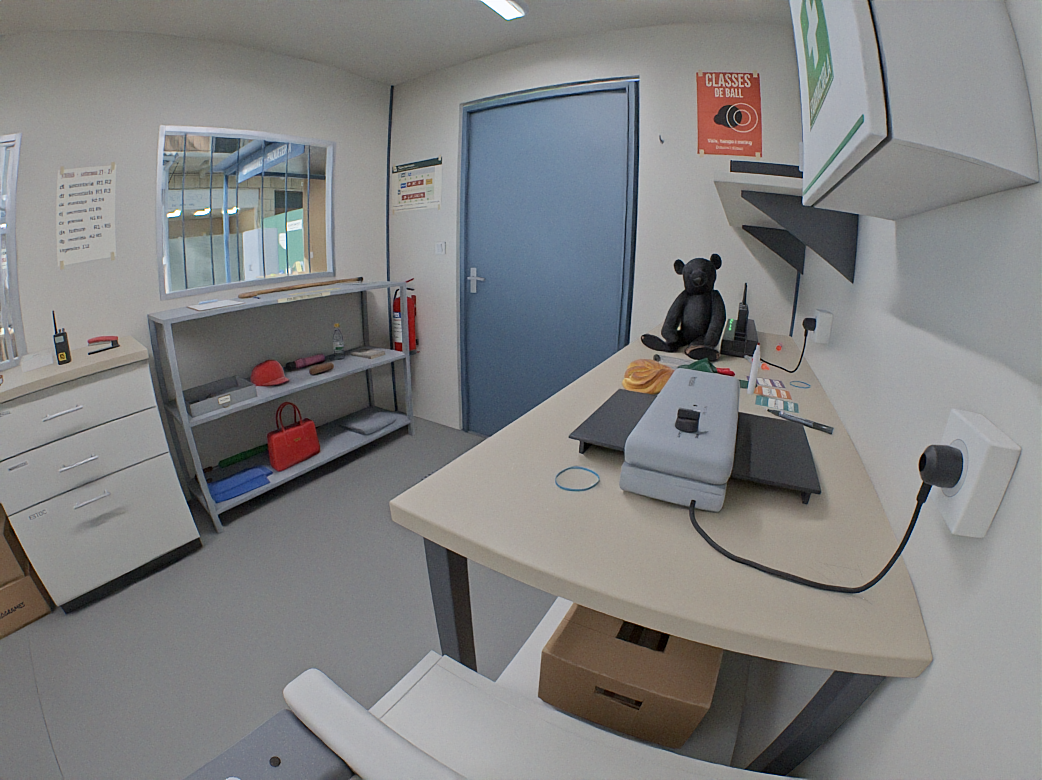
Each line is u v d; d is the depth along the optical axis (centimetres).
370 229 251.3
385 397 290.8
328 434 230.7
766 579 32.7
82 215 98.6
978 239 23.5
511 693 37.9
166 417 152.4
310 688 16.0
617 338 203.1
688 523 42.5
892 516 37.6
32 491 66.5
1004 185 16.6
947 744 10.3
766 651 26.4
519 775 27.9
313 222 511.9
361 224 243.9
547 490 49.6
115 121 98.2
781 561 34.8
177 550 125.3
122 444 101.2
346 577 137.2
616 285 199.6
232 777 10.1
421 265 256.5
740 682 68.0
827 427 64.0
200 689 74.7
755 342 114.8
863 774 17.5
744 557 36.2
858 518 39.5
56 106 68.8
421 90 224.0
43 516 69.5
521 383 242.1
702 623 29.0
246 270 702.6
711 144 157.1
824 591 29.6
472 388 261.8
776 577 32.7
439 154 229.3
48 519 71.3
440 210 238.9
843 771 20.9
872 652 21.4
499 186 217.4
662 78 158.1
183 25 100.3
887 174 27.4
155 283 138.9
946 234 30.5
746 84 140.4
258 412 201.4
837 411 74.7
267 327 199.7
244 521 158.9
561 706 65.1
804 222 74.3
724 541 39.0
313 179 493.6
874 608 25.9
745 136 148.5
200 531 145.1
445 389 271.4
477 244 233.9
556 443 62.2
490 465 55.3
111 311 121.2
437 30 163.4
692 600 31.4
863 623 24.7
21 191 67.9
